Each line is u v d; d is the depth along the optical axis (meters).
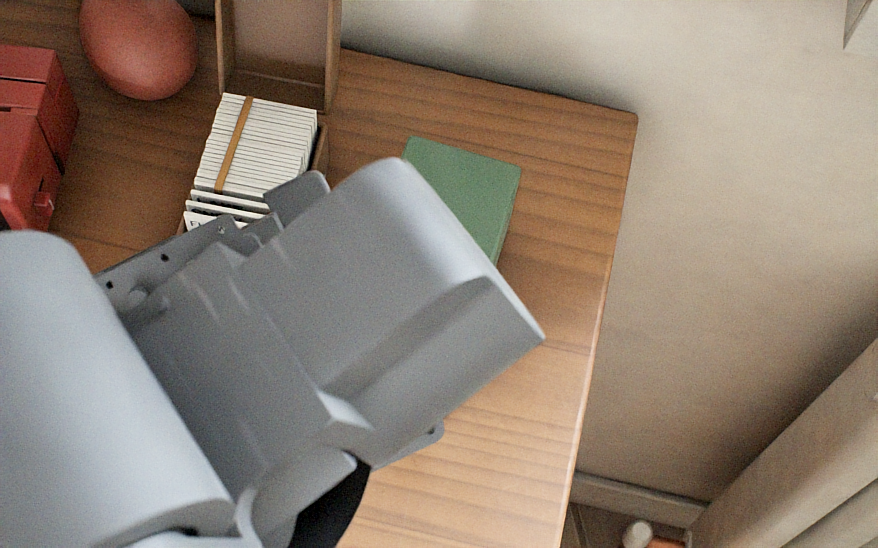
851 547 0.975
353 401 0.282
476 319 0.280
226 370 0.269
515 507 0.598
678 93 0.700
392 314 0.262
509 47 0.698
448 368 0.285
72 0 0.713
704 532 1.173
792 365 0.989
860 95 0.662
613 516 1.431
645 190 0.802
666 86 0.696
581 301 0.646
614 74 0.698
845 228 0.786
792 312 0.907
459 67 0.727
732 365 1.016
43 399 0.219
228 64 0.637
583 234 0.663
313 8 0.612
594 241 0.661
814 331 0.926
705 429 1.160
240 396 0.267
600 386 1.123
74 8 0.711
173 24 0.646
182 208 0.658
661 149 0.755
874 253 0.805
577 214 0.668
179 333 0.274
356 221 0.269
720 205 0.797
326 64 0.614
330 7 0.586
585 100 0.727
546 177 0.677
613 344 1.033
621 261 0.897
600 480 1.356
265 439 0.263
